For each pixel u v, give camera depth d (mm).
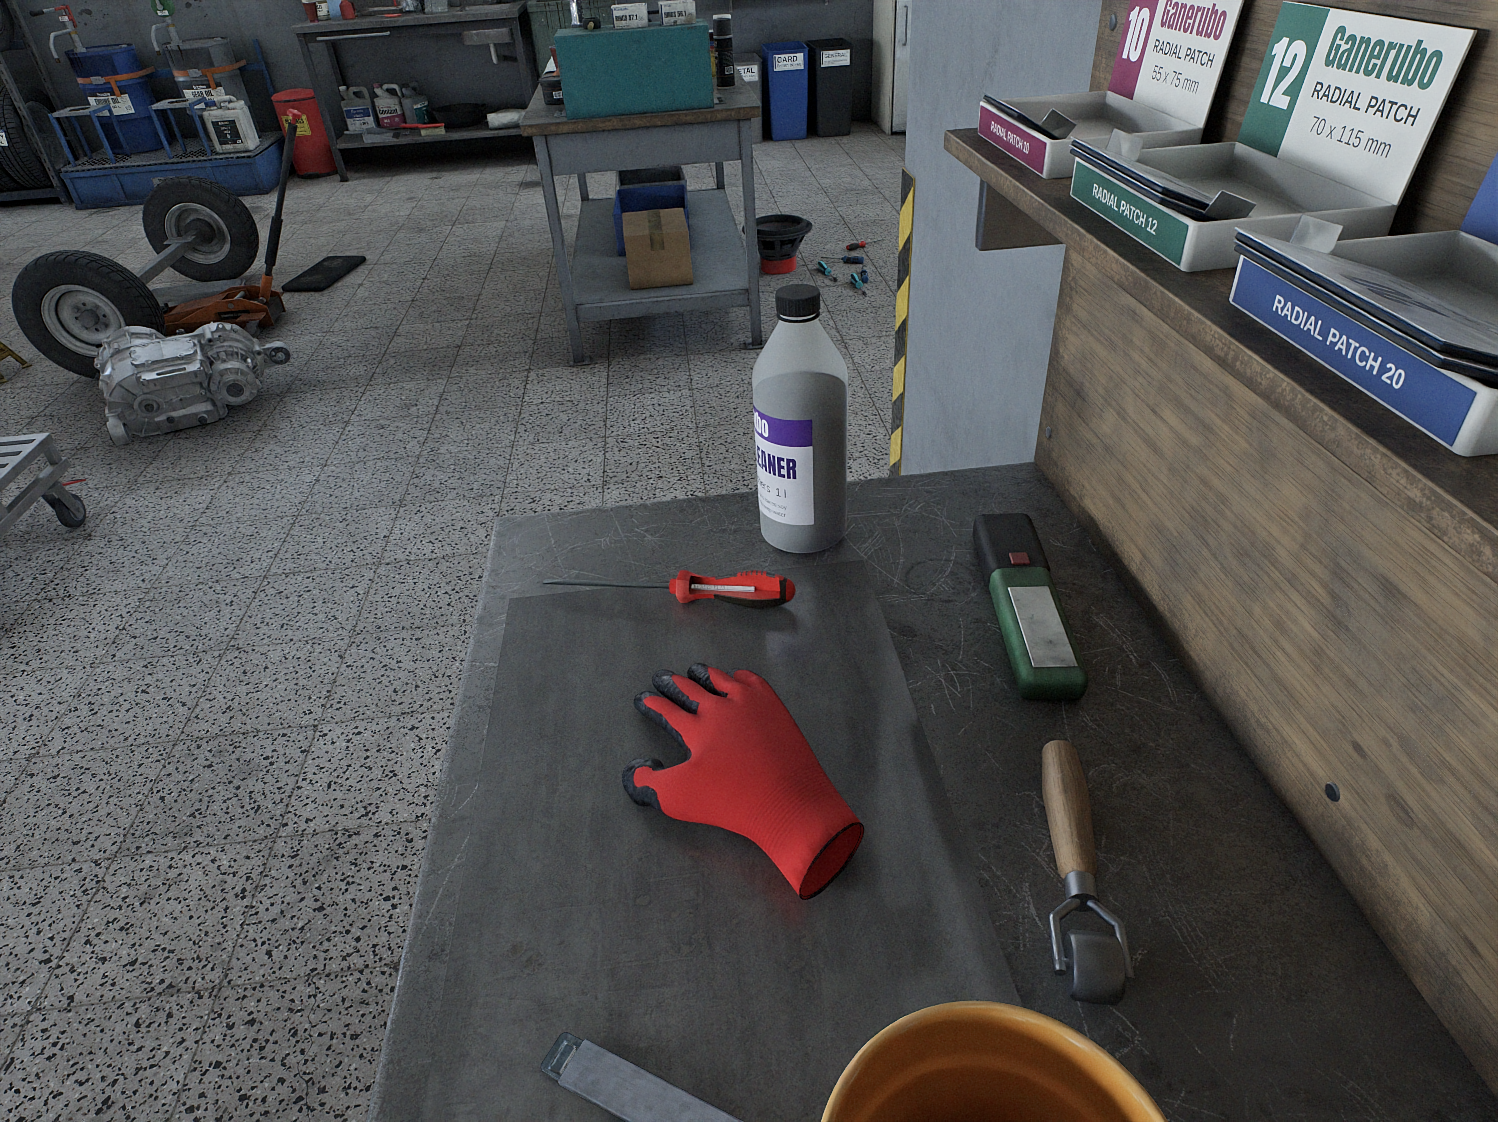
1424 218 455
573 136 3002
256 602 2355
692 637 795
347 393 3362
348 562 2479
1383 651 514
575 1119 485
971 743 684
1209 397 657
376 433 3089
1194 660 717
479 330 3794
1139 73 674
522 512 2635
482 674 775
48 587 2461
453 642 2183
